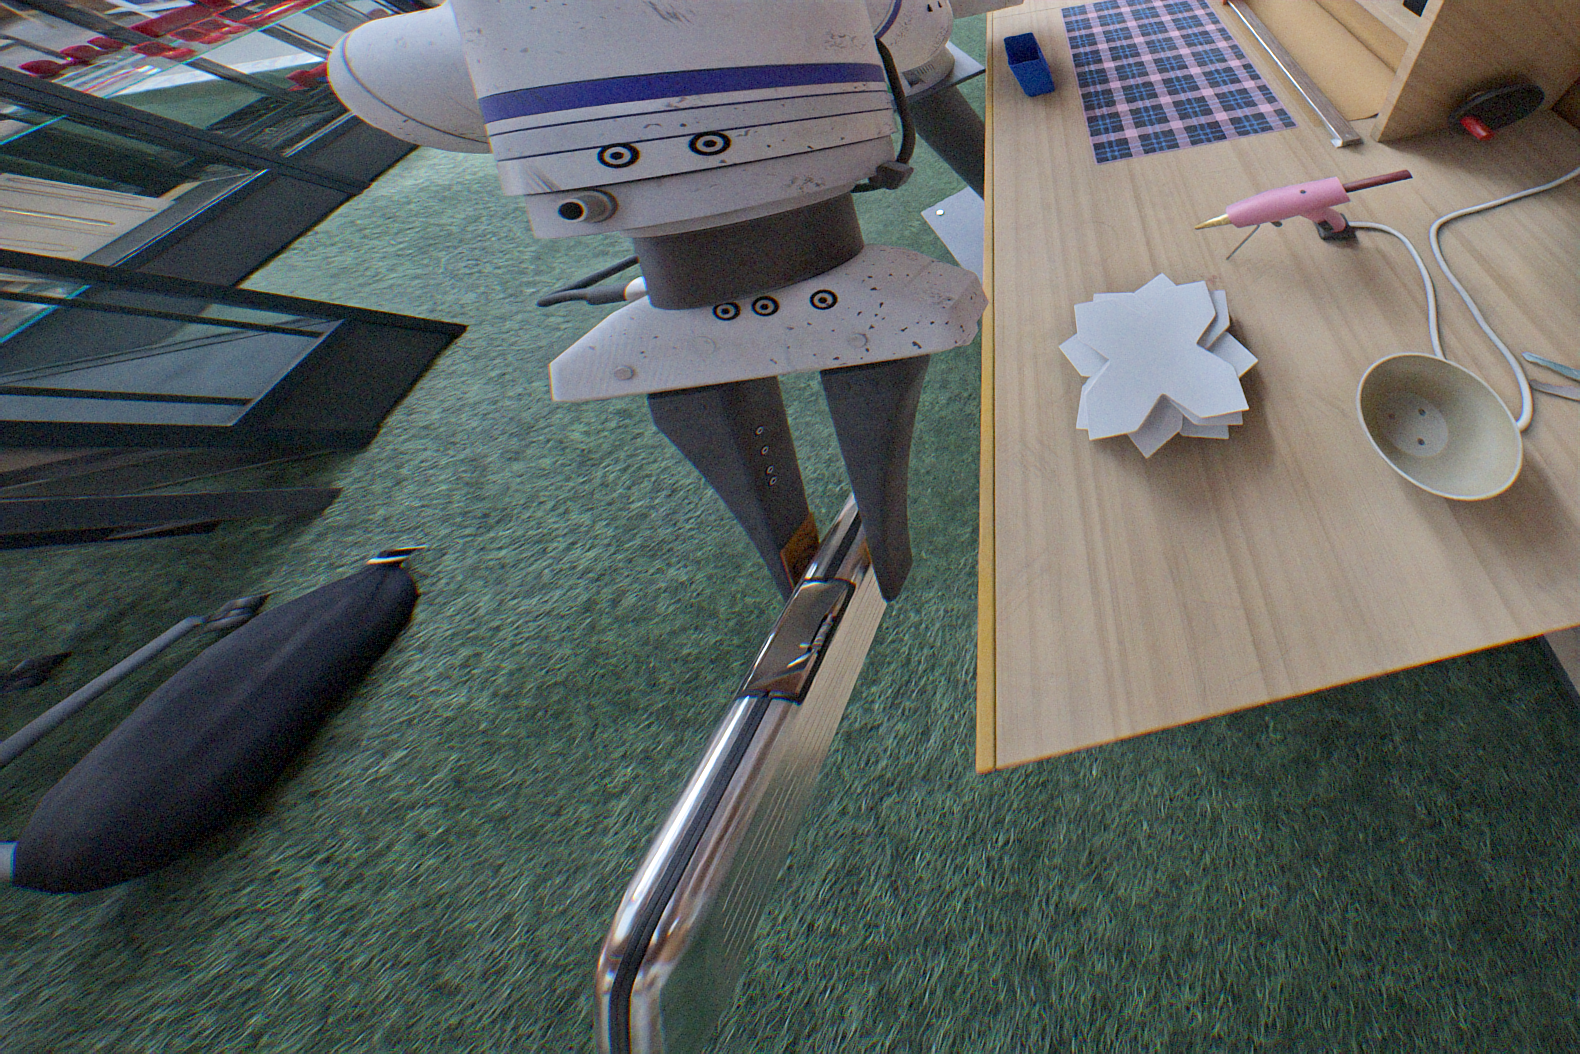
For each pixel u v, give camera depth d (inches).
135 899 29.47
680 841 4.32
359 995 26.32
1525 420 15.12
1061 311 19.62
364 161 80.92
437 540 41.79
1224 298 17.74
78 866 26.95
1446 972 23.76
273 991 26.76
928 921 26.22
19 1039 26.53
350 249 70.23
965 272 7.32
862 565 6.56
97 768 28.32
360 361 49.71
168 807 28.65
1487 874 25.53
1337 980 23.88
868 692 32.71
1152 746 29.88
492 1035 25.07
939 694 32.25
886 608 35.73
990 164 26.39
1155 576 13.50
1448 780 27.79
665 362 6.14
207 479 47.82
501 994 25.88
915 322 6.15
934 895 26.86
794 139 5.65
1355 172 23.34
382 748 33.07
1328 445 15.33
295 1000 26.39
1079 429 16.40
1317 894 25.73
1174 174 24.45
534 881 28.43
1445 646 12.01
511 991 25.96
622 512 41.94
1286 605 12.82
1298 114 26.77
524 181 4.92
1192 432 15.47
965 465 42.05
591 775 31.18
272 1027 26.02
